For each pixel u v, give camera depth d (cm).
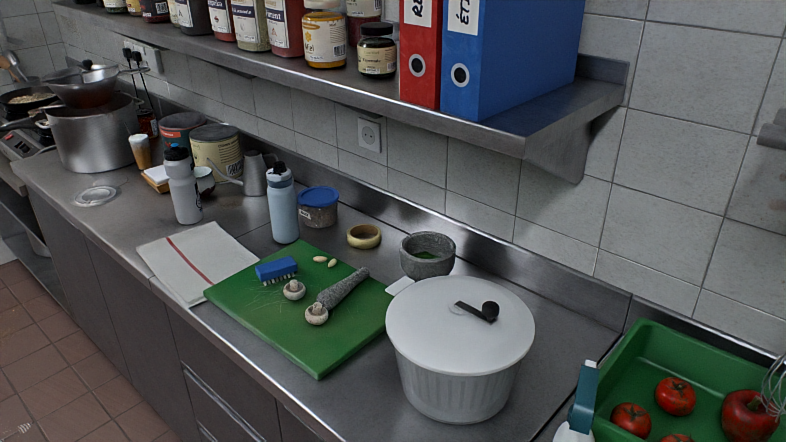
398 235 156.4
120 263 152.6
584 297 123.9
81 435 208.7
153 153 208.1
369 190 161.7
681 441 89.5
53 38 288.2
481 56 80.8
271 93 179.7
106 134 189.7
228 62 126.3
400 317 100.3
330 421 101.7
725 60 89.6
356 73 109.6
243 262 144.9
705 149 96.7
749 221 96.1
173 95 227.8
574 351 116.3
